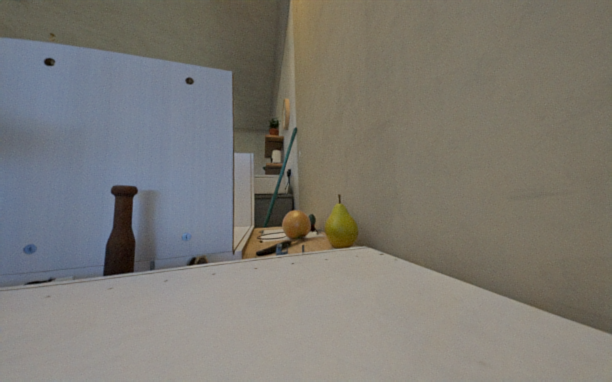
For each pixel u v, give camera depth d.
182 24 1.738
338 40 0.588
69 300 0.183
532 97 0.175
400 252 0.335
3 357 0.108
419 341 0.107
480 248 0.215
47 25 1.706
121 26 1.744
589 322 0.146
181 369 0.095
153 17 1.673
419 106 0.292
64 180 0.305
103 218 0.312
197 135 0.361
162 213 0.333
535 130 0.173
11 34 1.760
